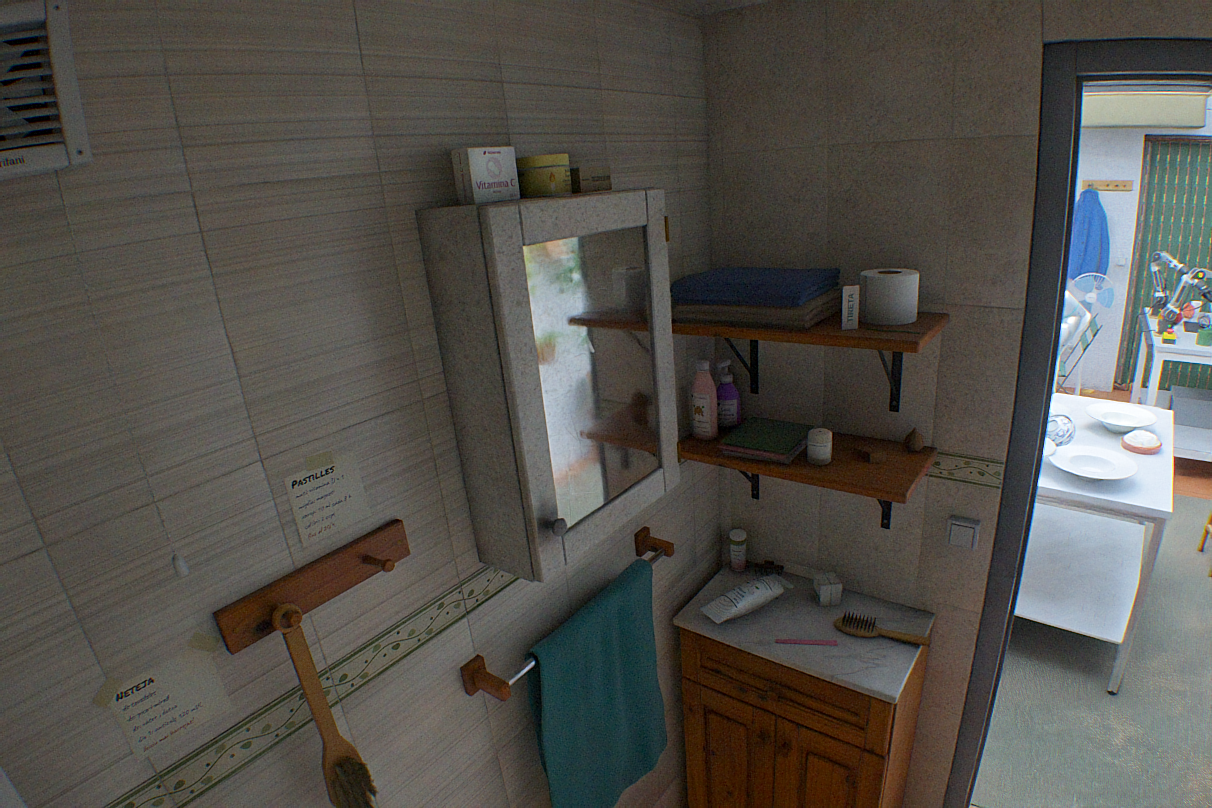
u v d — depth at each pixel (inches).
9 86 19.29
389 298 35.70
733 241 61.05
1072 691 91.23
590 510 44.13
